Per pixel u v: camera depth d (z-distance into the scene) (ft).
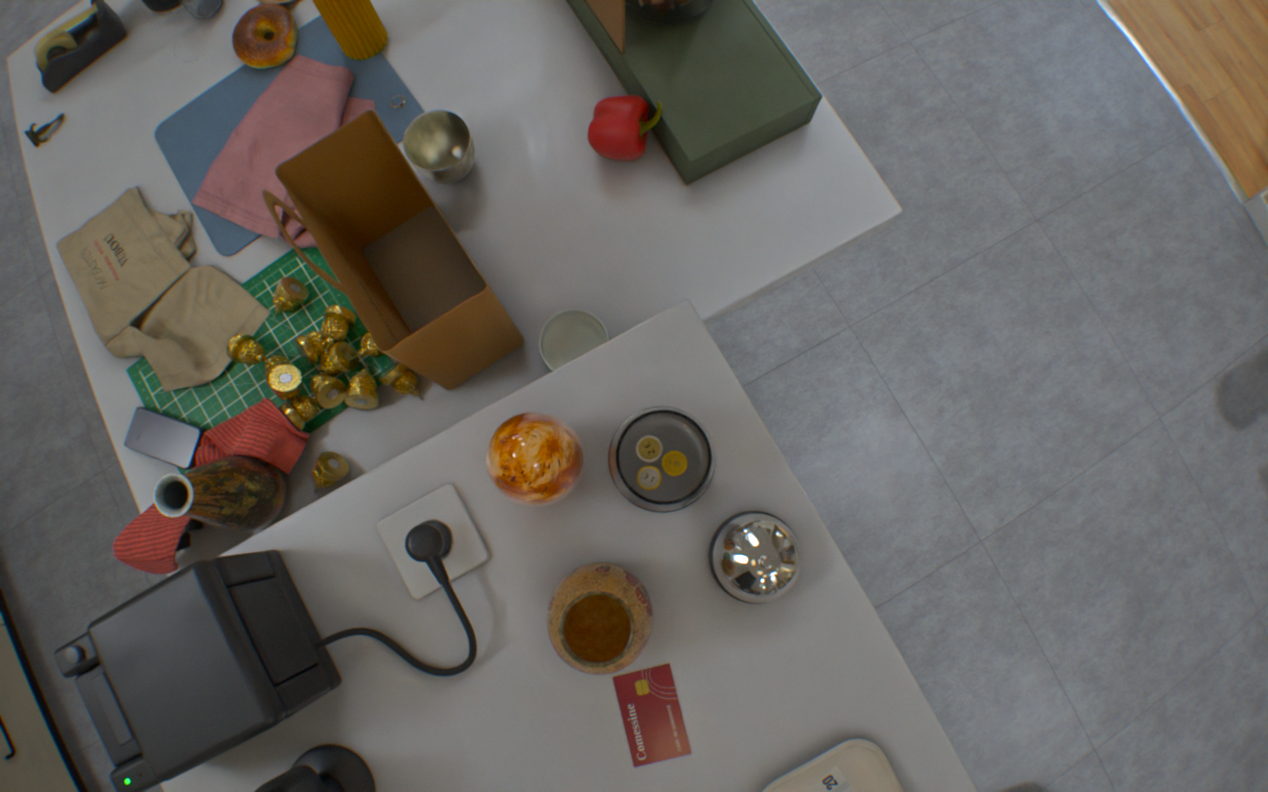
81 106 2.777
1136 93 5.454
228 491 2.150
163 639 1.534
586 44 2.796
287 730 1.908
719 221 2.676
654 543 1.992
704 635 1.953
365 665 1.938
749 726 1.914
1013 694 4.714
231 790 1.878
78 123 2.763
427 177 2.564
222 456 2.435
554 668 1.939
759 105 2.539
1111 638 4.767
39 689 4.678
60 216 2.694
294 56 2.787
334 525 1.999
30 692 4.396
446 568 1.959
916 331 5.119
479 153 2.721
